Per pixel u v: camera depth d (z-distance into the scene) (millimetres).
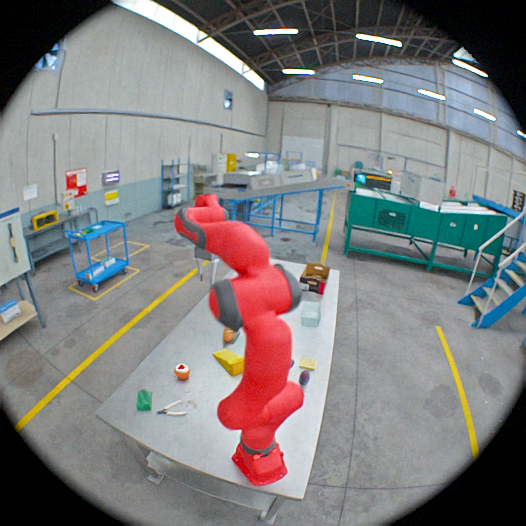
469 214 3891
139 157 6594
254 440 669
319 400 1050
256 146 16054
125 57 4637
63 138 3968
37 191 3712
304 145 17371
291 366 1219
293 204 9849
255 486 653
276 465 688
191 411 955
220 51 8951
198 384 1105
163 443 782
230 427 586
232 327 554
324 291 1978
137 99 5732
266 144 18040
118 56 4408
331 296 1933
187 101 7984
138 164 6636
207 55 8098
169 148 7836
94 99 4369
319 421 939
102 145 5150
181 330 1463
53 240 4385
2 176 2769
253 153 7292
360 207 4622
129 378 1066
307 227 6970
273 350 521
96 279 3301
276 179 5421
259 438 663
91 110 4362
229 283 558
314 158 17511
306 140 17193
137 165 6607
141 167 6794
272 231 5815
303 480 676
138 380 1066
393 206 4408
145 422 857
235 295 542
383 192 5362
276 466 686
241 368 1183
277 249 5297
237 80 11219
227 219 887
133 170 6503
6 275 1748
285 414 641
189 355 1280
